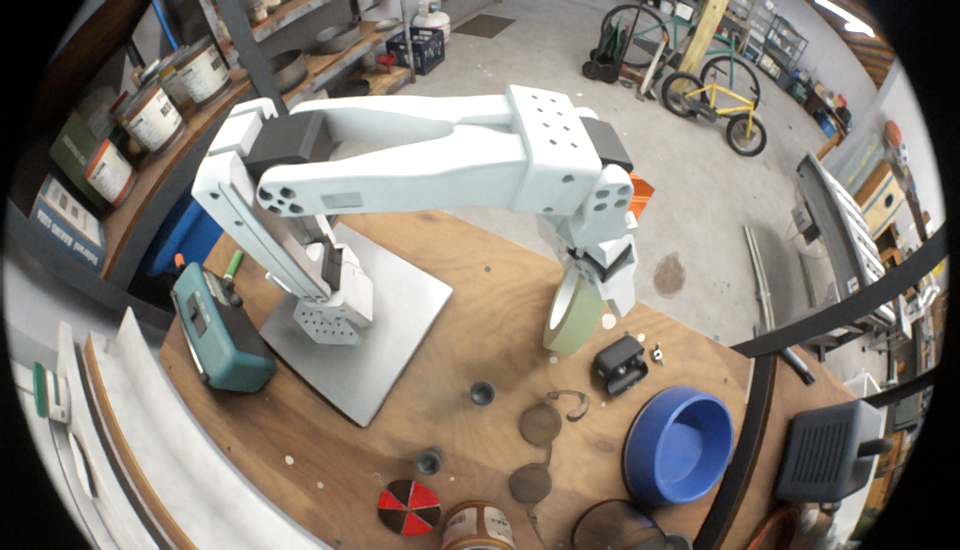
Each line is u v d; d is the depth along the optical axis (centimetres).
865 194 81.9
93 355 10.9
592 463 26.2
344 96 159.8
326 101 10.5
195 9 48.5
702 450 24.8
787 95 315.9
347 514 23.1
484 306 33.6
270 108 9.8
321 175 8.9
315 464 25.4
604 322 32.9
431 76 187.3
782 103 273.0
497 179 10.5
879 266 44.6
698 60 148.5
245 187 8.8
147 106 17.7
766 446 20.9
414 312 31.8
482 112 11.0
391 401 29.1
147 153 26.4
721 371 29.7
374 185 9.5
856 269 46.4
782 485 15.8
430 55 179.1
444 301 32.4
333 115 10.8
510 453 27.0
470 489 25.3
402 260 34.3
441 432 27.9
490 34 223.2
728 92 141.1
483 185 10.7
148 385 15.8
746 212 145.5
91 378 9.6
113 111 21.7
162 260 30.3
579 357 31.3
